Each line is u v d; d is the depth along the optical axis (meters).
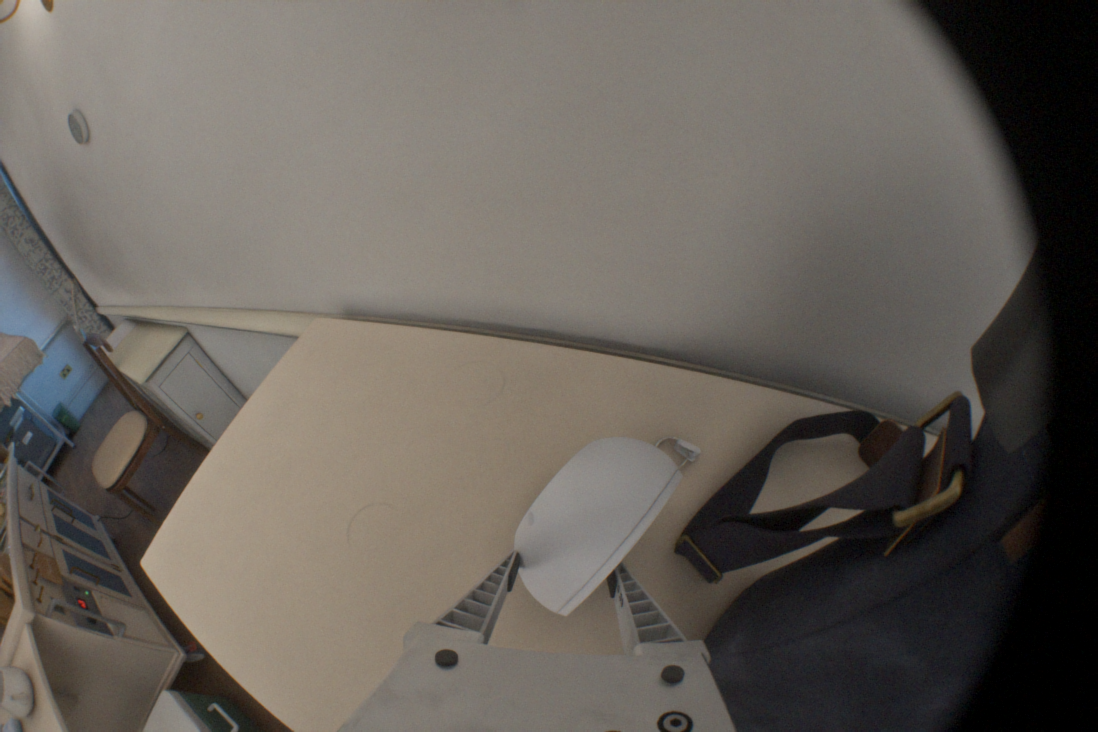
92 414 2.522
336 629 0.238
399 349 0.430
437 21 0.183
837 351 0.207
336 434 0.370
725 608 0.166
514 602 0.224
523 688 0.062
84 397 2.609
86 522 1.179
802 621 0.068
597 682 0.060
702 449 0.249
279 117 0.308
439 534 0.274
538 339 0.422
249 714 0.809
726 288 0.252
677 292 0.287
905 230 0.084
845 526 0.059
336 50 0.226
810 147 0.116
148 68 0.266
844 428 0.182
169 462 1.736
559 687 0.061
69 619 0.527
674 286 0.284
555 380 0.341
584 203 0.270
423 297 0.460
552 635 0.201
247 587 0.276
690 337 0.315
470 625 0.113
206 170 0.414
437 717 0.054
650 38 0.132
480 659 0.075
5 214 0.888
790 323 0.230
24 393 1.946
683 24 0.109
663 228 0.248
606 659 0.068
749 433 0.240
